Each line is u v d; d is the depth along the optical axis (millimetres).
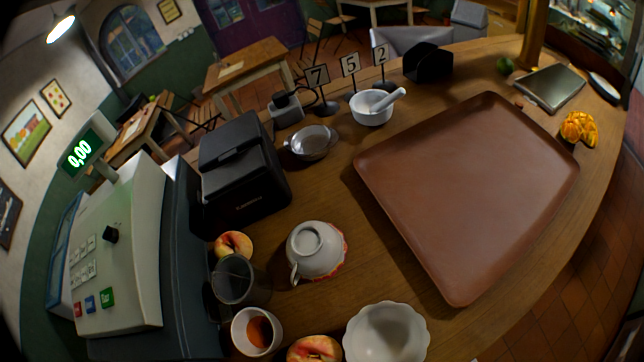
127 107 2178
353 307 288
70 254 230
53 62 818
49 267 603
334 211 391
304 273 314
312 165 465
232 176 337
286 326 286
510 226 291
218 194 330
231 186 334
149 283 222
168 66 2619
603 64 379
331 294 306
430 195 363
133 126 1506
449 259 293
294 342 247
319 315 290
